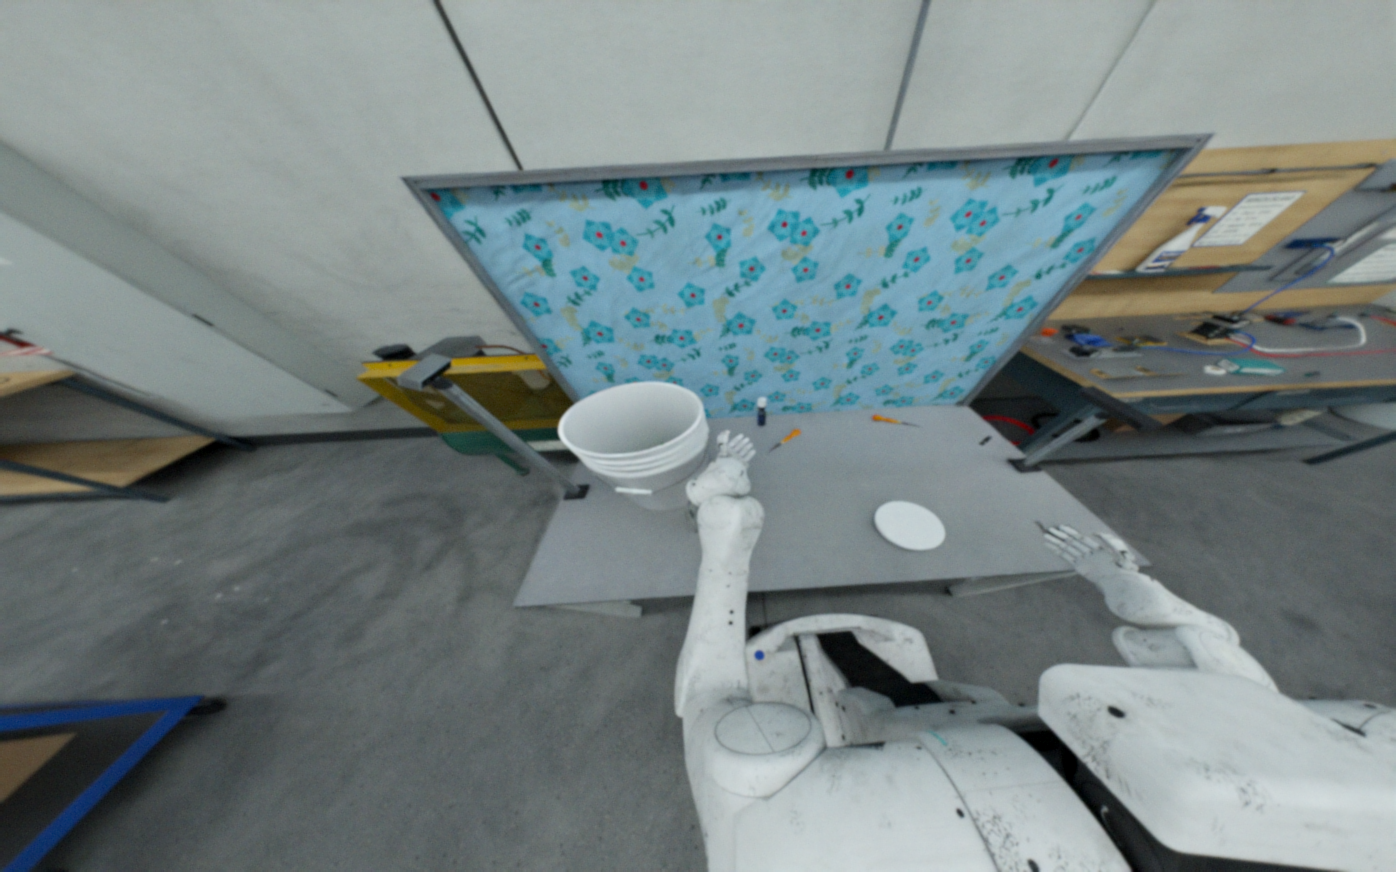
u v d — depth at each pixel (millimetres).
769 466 946
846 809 172
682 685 398
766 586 668
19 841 792
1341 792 124
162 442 2044
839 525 777
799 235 637
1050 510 785
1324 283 1450
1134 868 148
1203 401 1179
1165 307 1538
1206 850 127
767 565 704
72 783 869
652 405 807
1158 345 1308
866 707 409
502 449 1631
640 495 735
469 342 1296
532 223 593
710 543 466
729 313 781
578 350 852
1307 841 123
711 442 1045
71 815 822
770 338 854
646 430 884
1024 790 172
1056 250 692
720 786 199
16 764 870
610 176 527
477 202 560
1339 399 1149
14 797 853
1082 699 171
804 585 666
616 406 772
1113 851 151
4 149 918
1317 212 1198
